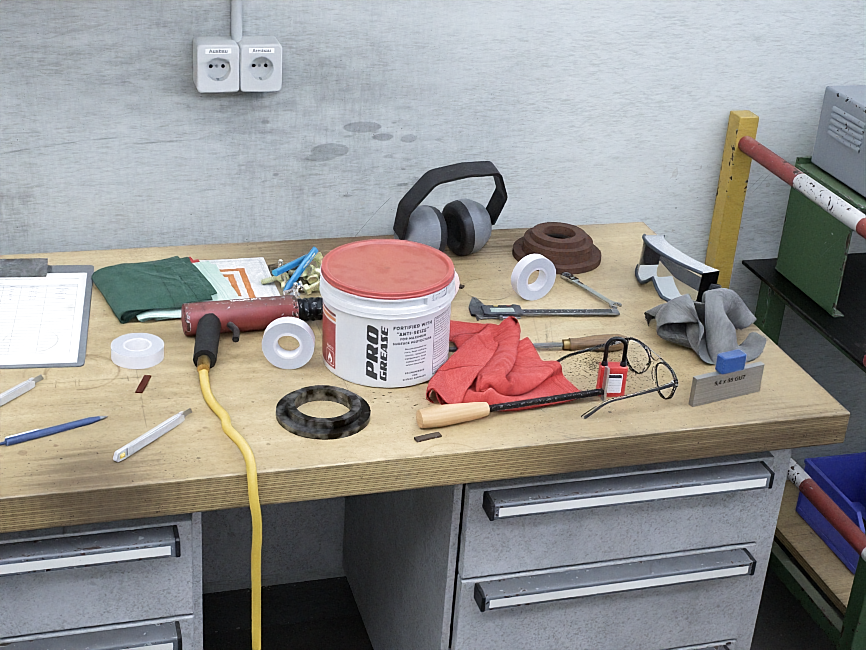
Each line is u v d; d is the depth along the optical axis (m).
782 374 1.969
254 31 2.159
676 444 1.815
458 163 2.165
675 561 1.943
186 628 1.764
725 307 2.018
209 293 2.036
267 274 2.156
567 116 2.383
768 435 1.855
